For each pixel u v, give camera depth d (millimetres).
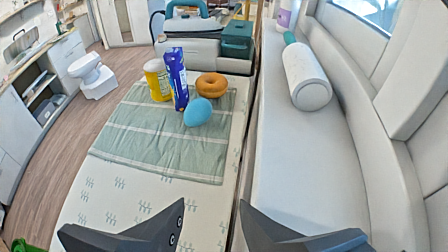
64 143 1269
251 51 654
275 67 264
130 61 2390
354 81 177
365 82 171
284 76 248
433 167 68
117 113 415
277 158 154
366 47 183
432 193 63
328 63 258
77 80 1737
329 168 147
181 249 225
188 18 559
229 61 564
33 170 952
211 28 571
